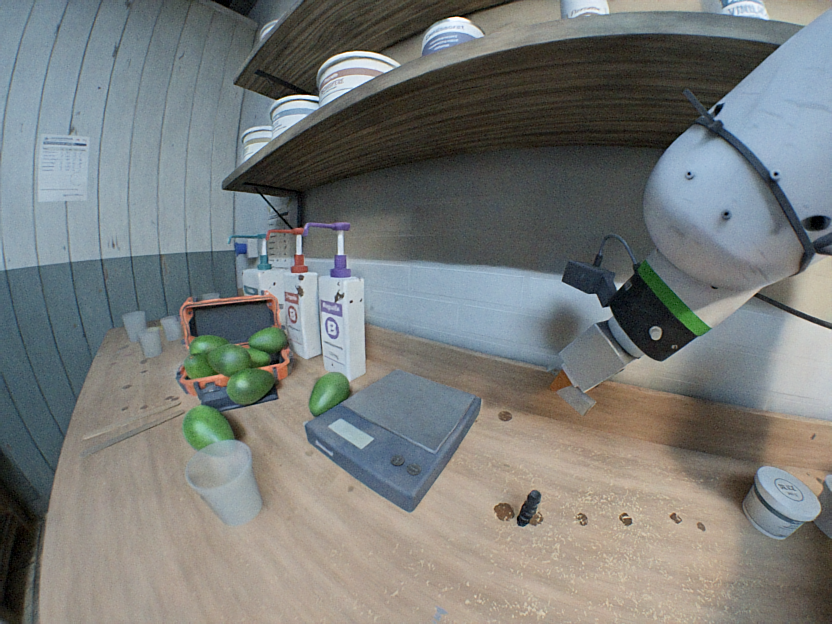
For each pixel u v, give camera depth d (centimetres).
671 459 25.7
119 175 61.3
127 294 74.8
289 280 59.3
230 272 120.4
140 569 9.5
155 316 87.6
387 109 27.9
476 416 40.1
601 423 35.4
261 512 20.6
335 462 28.9
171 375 44.2
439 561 17.7
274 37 37.0
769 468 12.9
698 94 12.1
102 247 62.1
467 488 27.1
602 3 14.1
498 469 30.0
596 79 16.3
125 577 8.1
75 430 19.9
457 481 28.3
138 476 18.8
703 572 9.5
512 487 26.7
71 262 51.4
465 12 33.3
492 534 20.5
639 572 12.6
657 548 14.2
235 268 122.9
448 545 19.5
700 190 6.8
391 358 60.1
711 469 21.1
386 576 16.1
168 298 92.5
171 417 31.1
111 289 68.1
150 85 57.7
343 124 31.7
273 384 44.1
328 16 33.8
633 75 13.9
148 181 73.2
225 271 117.7
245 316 55.5
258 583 13.1
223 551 14.9
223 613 9.5
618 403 33.4
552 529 20.0
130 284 75.5
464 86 22.1
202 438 24.6
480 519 22.5
